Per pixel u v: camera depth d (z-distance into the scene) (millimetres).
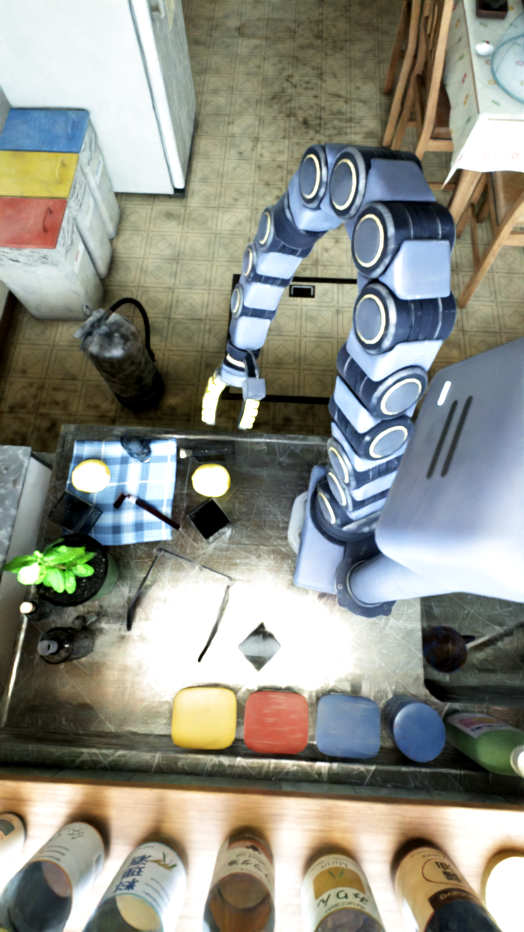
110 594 822
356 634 800
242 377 645
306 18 2605
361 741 673
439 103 1759
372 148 357
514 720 757
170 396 1830
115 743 691
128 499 878
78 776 625
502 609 973
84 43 1578
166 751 665
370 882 481
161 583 828
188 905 475
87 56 1615
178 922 471
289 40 2542
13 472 891
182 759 659
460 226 2023
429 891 401
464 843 492
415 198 340
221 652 791
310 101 2383
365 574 524
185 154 2088
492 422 173
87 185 1757
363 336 368
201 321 1945
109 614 811
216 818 499
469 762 690
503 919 460
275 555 844
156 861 436
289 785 633
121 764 657
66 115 1729
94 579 737
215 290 1996
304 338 1915
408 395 390
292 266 536
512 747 593
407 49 1888
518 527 151
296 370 1866
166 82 1734
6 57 1631
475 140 1400
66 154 1664
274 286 567
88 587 733
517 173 1641
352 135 2302
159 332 1927
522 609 973
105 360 1454
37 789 508
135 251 2066
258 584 828
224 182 2200
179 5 1867
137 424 1791
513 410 168
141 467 899
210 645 795
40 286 1733
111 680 777
